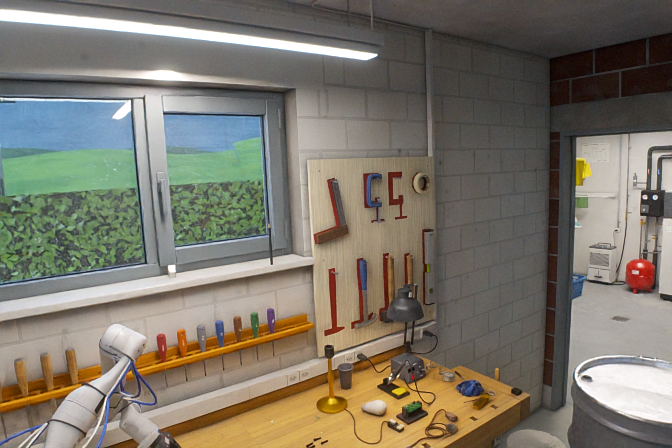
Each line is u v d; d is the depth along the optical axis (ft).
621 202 20.355
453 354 8.242
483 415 5.383
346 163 6.286
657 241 19.202
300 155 5.971
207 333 5.421
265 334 5.745
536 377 10.147
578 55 8.810
